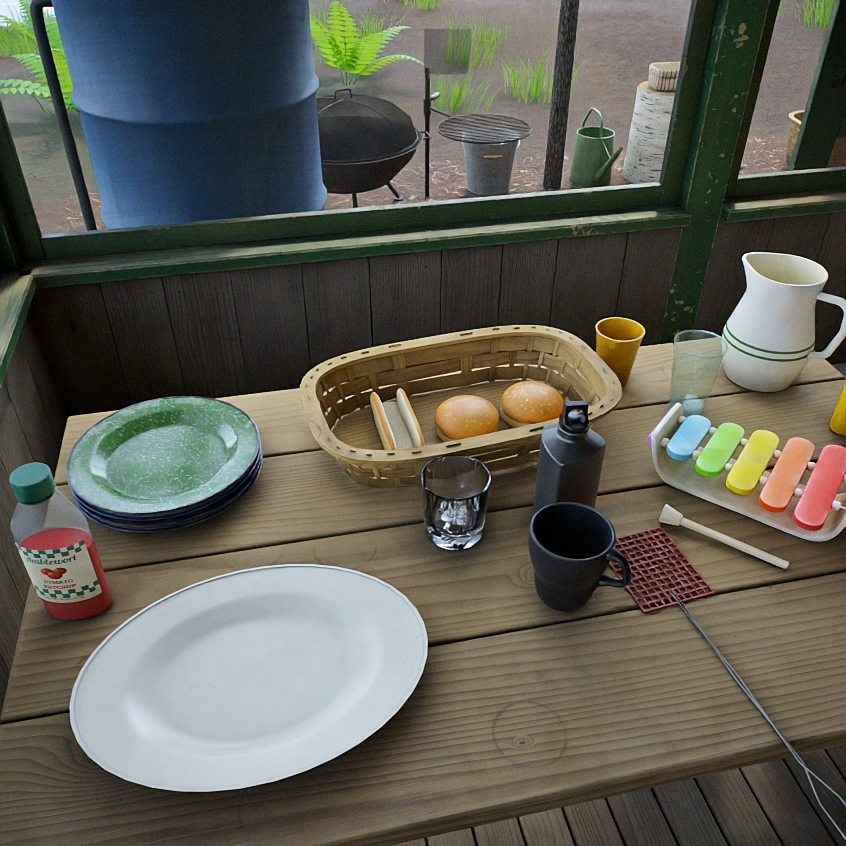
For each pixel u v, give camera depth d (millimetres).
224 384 1809
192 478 1075
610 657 883
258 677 855
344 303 1753
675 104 1693
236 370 1794
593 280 1856
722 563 995
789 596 952
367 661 865
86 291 1614
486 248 1748
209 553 1014
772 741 802
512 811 757
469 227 1718
